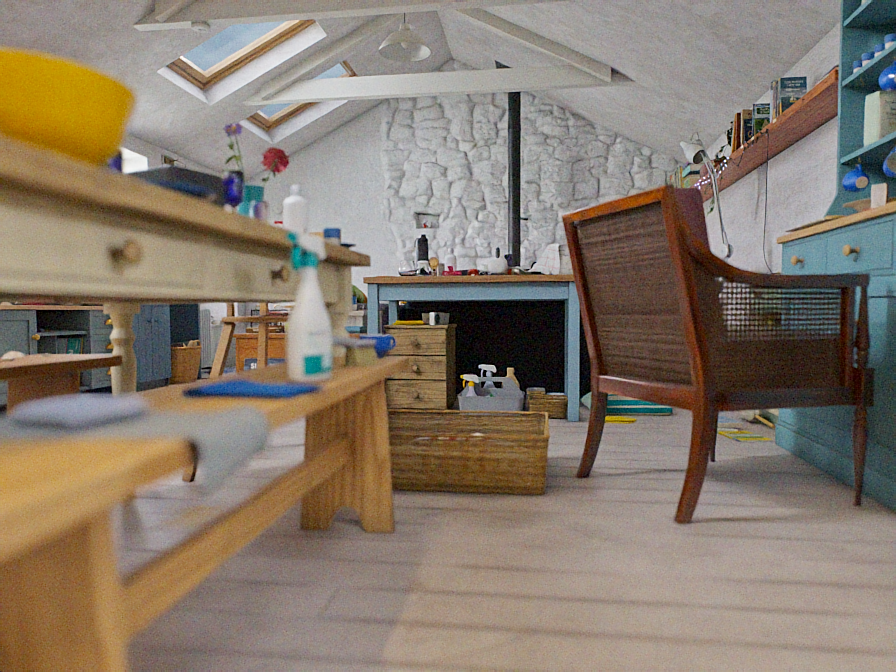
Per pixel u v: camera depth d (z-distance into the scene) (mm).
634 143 6684
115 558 614
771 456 2616
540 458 2060
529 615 1264
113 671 602
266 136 6679
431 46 6376
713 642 1159
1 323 3540
